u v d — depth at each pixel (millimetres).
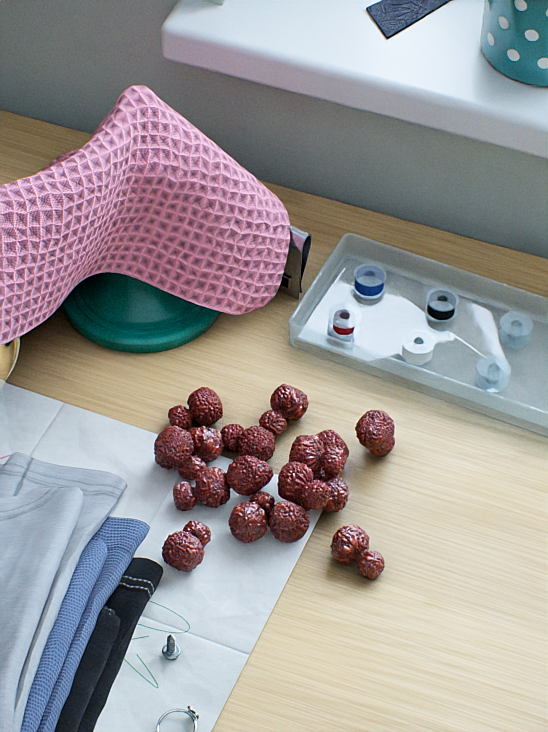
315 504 986
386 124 1177
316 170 1227
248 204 1073
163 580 986
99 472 1025
